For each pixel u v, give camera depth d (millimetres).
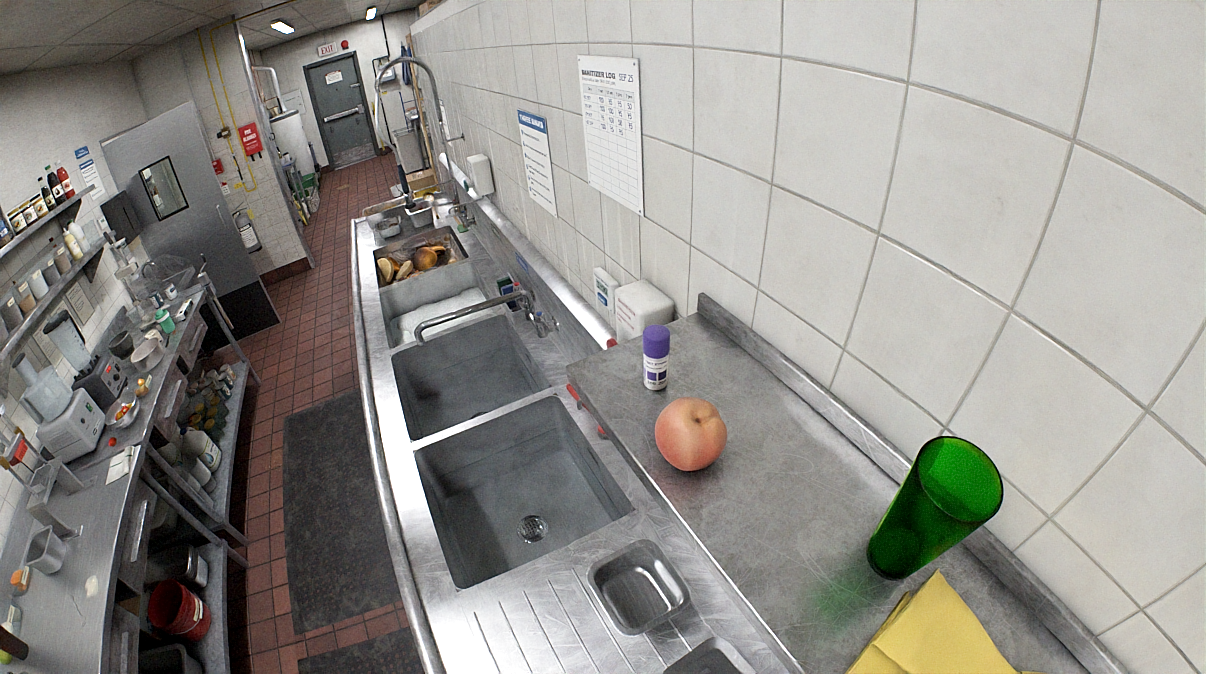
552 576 894
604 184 878
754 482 469
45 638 476
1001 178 253
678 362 635
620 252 935
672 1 503
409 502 1056
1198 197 107
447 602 844
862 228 404
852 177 391
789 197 480
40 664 402
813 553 391
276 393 2684
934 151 300
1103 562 205
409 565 914
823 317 497
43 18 652
